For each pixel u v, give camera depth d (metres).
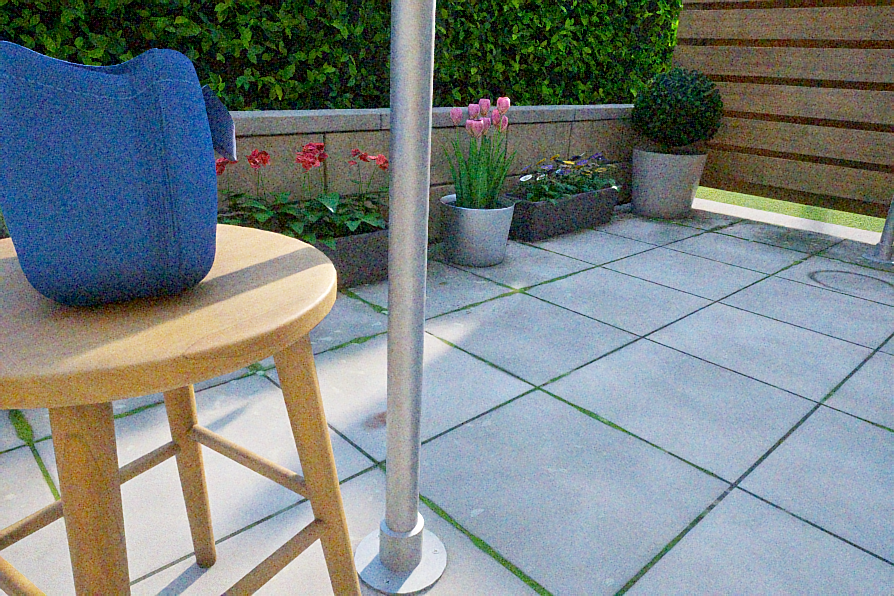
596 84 3.066
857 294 1.887
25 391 0.323
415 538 0.768
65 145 0.340
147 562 0.782
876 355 1.473
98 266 0.369
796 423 1.167
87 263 0.366
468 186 1.930
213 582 0.758
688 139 2.585
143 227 0.374
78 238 0.358
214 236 0.417
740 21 2.697
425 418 1.125
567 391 1.243
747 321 1.640
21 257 0.364
